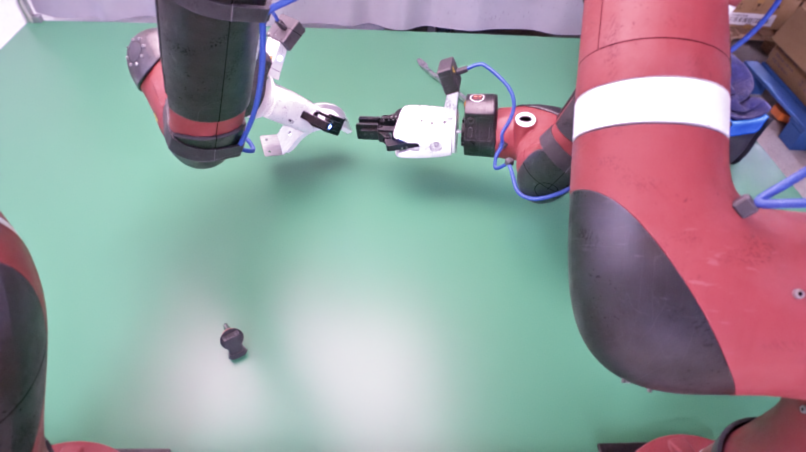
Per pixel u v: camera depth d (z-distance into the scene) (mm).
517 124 777
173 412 638
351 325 739
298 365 692
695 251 310
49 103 1063
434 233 870
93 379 661
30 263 346
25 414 307
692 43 330
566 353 726
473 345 727
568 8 1347
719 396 693
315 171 961
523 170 725
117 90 1107
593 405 675
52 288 752
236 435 623
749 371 313
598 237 342
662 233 317
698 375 319
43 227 831
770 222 328
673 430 657
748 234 315
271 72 763
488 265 829
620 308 327
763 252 311
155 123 1035
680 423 664
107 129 1014
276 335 721
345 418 646
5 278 308
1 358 288
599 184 346
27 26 1280
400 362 703
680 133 324
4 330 293
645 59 336
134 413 634
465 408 663
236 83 485
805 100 2643
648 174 326
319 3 1329
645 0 342
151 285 766
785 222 331
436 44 1323
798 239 318
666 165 323
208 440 617
